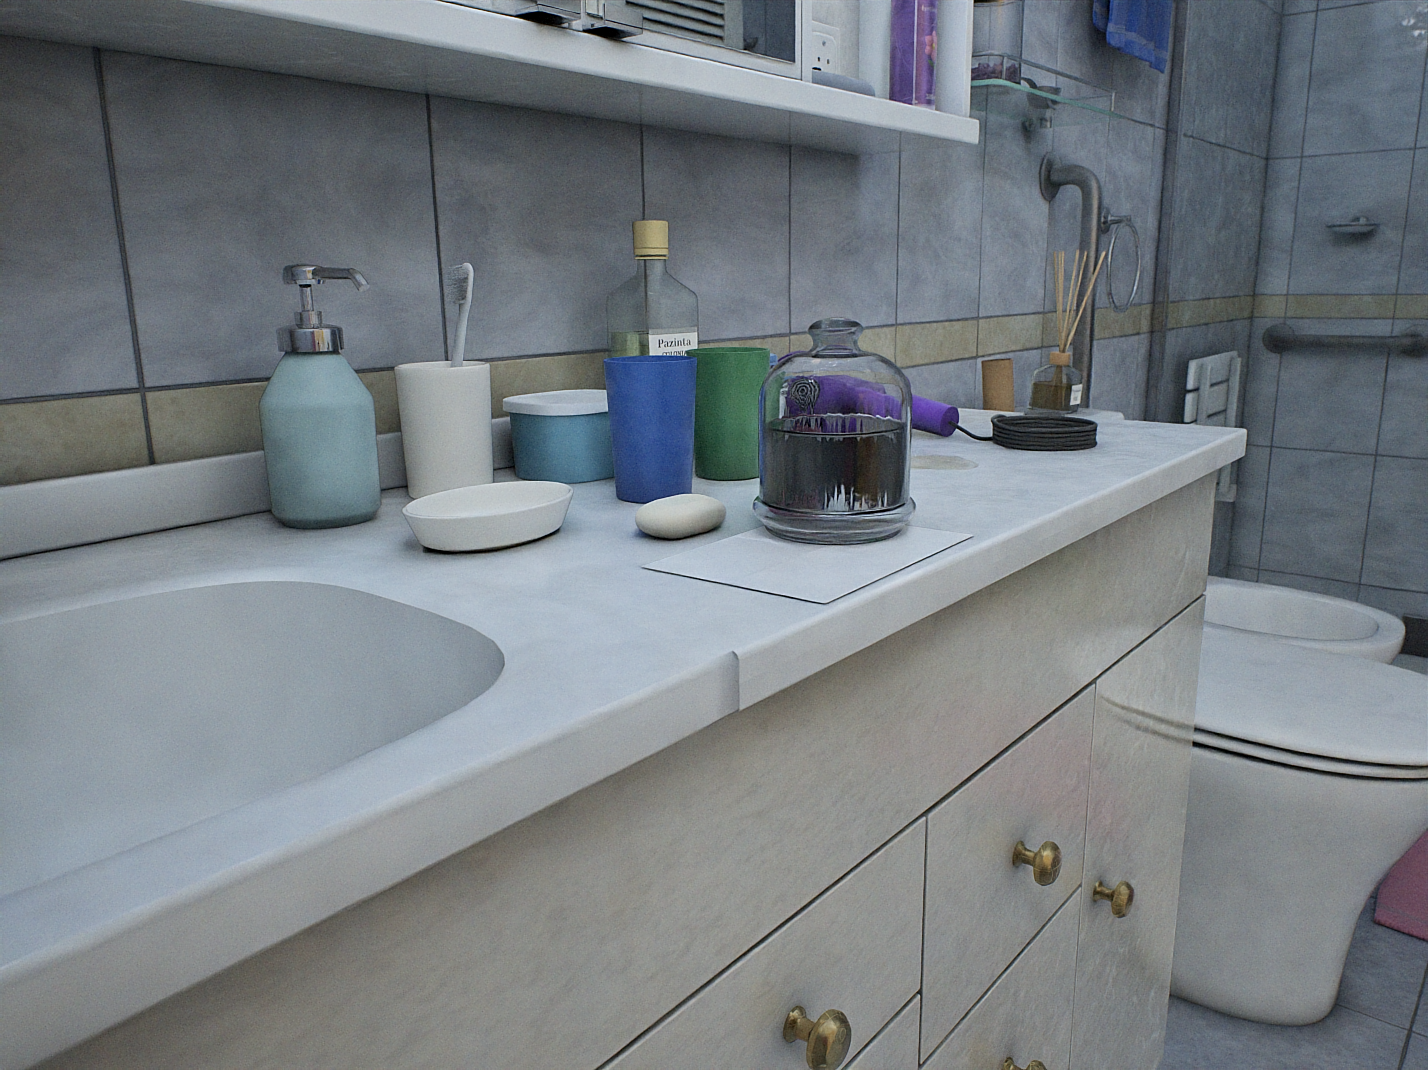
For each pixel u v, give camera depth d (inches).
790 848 22.70
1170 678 43.53
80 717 22.73
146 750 23.60
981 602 28.46
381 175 33.08
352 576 24.19
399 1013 15.19
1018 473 35.21
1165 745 44.30
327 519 28.58
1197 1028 57.11
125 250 27.76
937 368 62.25
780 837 22.34
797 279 50.49
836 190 51.97
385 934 14.82
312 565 25.09
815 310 51.97
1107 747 38.40
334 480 28.42
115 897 11.59
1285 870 53.77
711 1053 21.44
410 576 24.03
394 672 22.94
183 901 11.67
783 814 22.31
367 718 23.64
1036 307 71.70
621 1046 19.18
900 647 25.29
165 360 28.86
